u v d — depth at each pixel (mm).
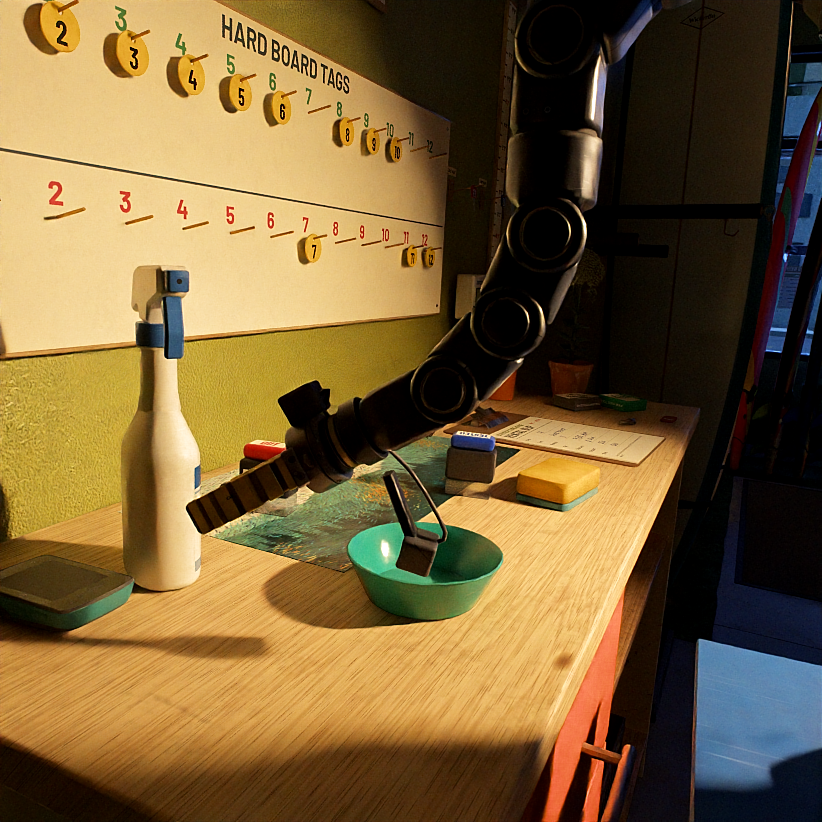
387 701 450
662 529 1593
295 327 1015
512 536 738
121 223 719
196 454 575
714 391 2445
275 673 473
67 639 500
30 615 503
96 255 697
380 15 1139
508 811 368
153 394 567
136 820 356
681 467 1555
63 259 665
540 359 2280
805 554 3157
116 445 768
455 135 1461
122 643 499
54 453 700
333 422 468
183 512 567
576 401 1412
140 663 476
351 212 1110
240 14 833
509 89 1674
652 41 2515
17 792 399
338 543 693
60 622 493
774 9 2258
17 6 595
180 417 576
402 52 1219
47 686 446
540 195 416
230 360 919
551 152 410
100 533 688
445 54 1370
